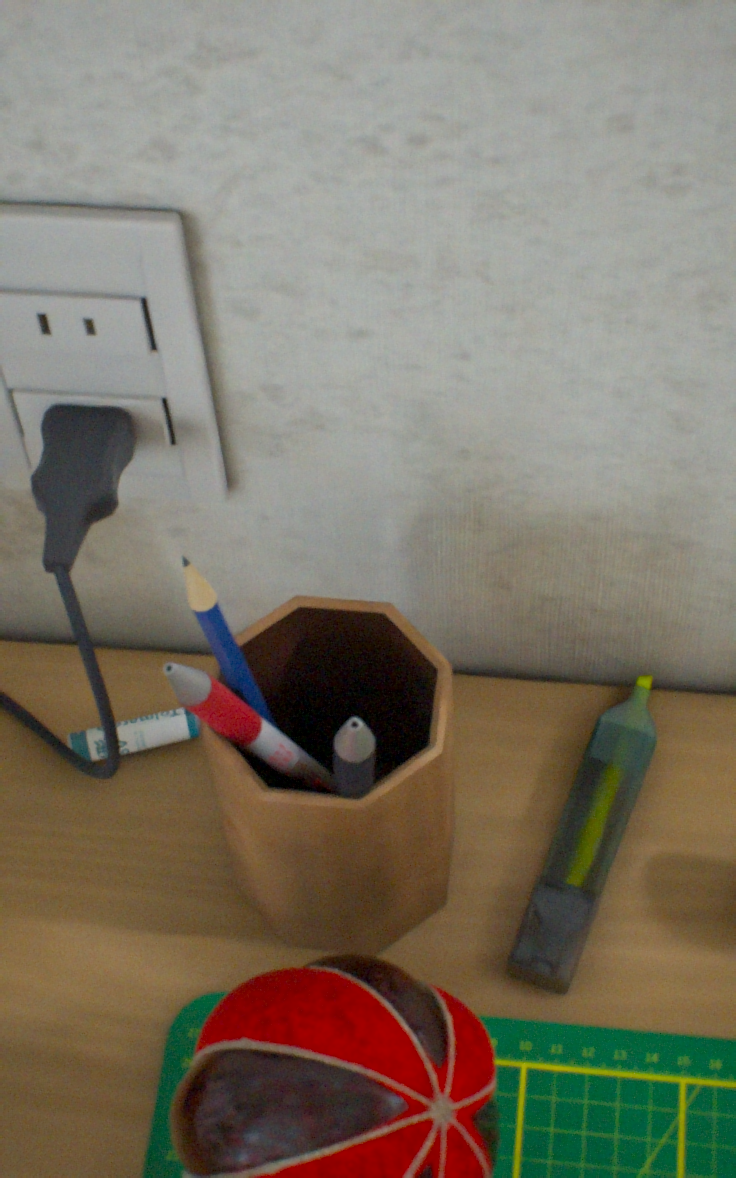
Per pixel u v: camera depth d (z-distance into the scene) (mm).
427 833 609
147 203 537
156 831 682
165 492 637
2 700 710
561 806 680
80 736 691
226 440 621
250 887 653
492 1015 639
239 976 650
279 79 494
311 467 628
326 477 631
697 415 584
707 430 589
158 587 697
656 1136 611
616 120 493
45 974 654
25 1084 633
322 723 665
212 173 524
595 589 666
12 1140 623
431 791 589
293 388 596
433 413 598
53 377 595
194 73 496
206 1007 642
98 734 691
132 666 720
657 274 536
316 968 574
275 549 668
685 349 560
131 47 491
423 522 645
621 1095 619
